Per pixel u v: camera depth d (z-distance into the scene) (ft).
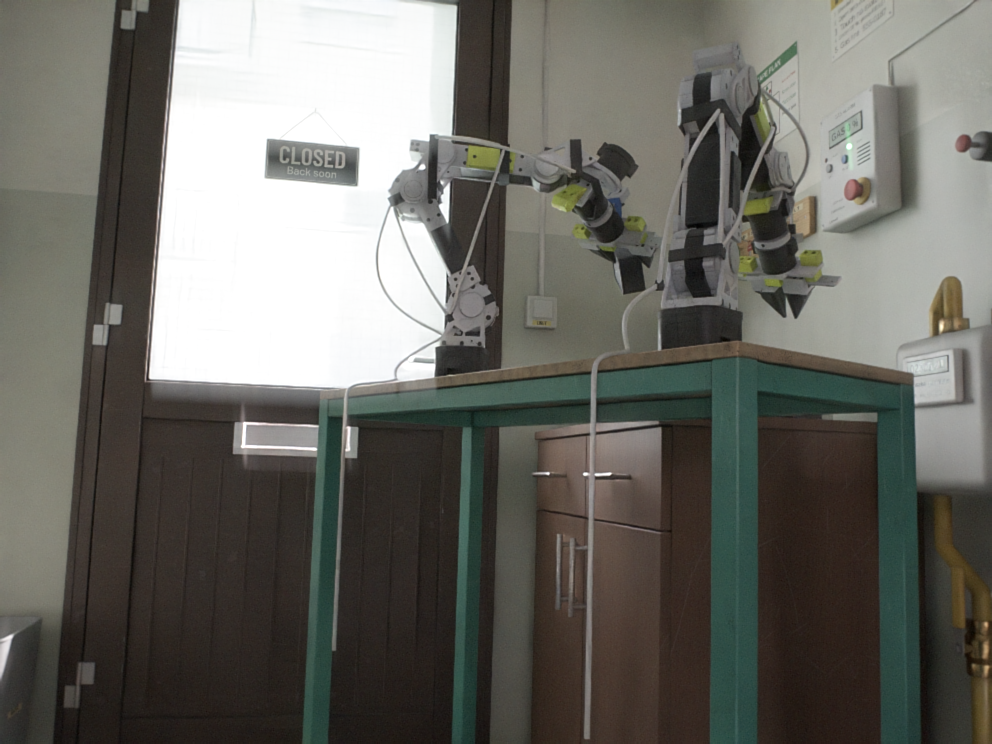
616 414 4.720
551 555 6.637
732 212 3.756
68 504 6.847
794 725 4.639
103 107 7.220
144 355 7.049
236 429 7.144
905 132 5.378
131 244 7.119
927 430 4.212
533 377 3.680
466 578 5.624
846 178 5.658
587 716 3.124
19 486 6.789
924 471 4.217
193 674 6.910
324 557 5.037
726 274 3.647
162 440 7.051
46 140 7.102
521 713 7.380
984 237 4.682
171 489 7.025
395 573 7.309
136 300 7.081
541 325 7.669
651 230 8.087
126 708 6.785
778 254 4.797
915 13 5.334
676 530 4.622
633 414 4.623
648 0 8.336
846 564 4.798
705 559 4.637
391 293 7.573
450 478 7.439
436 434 7.501
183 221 7.286
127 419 6.971
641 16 8.303
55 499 6.831
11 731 6.005
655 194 8.134
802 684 4.673
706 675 4.571
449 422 5.634
